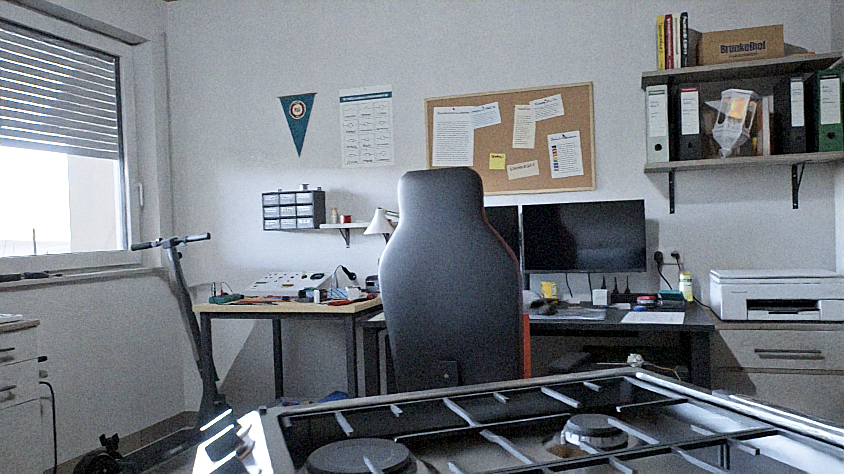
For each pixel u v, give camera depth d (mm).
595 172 3068
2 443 2314
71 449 3041
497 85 3198
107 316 3273
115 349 3317
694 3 2916
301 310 2767
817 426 633
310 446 760
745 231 2879
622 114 3023
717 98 2898
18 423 2376
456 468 573
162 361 3647
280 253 3594
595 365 2498
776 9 2817
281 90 3563
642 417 831
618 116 3029
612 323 2365
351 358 2727
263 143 3606
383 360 3425
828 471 615
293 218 3558
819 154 2521
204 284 3751
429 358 2048
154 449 2967
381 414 802
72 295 3072
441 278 1982
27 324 2410
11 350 2358
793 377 2453
